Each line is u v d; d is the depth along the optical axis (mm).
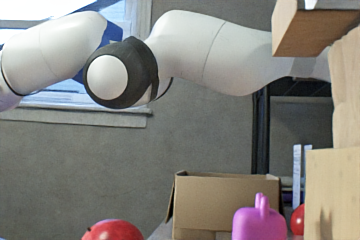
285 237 551
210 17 911
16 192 2483
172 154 2407
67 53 967
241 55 852
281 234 547
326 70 904
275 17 645
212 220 1203
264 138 1743
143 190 2389
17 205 2467
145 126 2447
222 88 876
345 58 539
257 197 606
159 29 912
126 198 2393
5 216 2464
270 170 2316
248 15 2501
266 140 1740
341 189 490
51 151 2504
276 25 634
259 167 2327
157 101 2477
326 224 548
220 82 869
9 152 2536
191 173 1561
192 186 1239
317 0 647
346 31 1020
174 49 892
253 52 854
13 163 2520
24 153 2523
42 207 2446
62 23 985
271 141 2346
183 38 887
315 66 908
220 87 876
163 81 957
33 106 2530
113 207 2393
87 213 2405
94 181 2436
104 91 872
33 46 988
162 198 2366
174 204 1242
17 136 2549
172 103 2463
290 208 1526
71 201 2431
